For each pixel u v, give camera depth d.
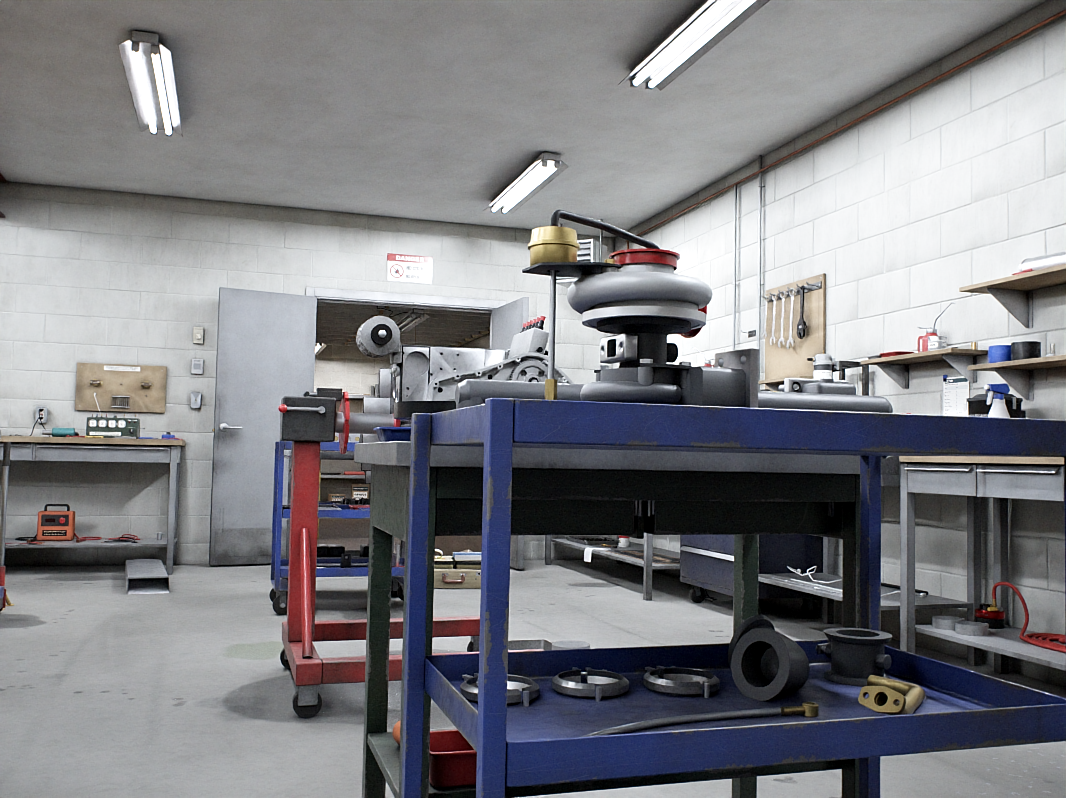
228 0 4.100
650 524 1.725
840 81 4.834
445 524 1.600
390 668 3.160
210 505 7.275
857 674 1.478
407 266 7.794
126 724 2.978
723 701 1.357
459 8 4.130
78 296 7.069
